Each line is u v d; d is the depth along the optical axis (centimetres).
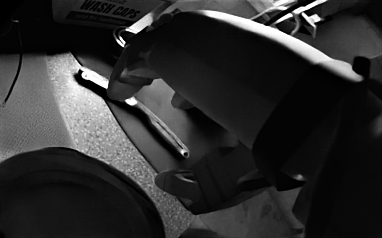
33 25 18.0
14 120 14.0
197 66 5.6
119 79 12.3
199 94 5.8
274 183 5.2
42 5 19.6
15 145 13.3
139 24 39.1
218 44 5.1
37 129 15.8
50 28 20.5
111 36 26.7
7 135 12.9
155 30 8.2
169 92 35.8
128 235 6.1
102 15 25.2
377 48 134.1
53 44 20.4
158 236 6.5
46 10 20.2
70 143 18.3
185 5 40.4
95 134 21.4
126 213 6.3
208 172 9.1
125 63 11.2
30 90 16.3
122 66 11.3
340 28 144.4
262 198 232.9
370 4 129.9
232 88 5.1
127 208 6.3
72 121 19.7
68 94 20.4
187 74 6.0
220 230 155.0
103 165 6.0
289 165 5.0
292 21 126.2
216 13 6.1
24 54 16.3
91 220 5.5
